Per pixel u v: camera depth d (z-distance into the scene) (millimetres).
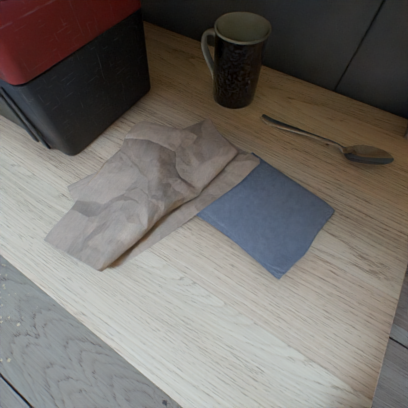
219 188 334
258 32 361
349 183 348
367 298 275
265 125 400
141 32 351
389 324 263
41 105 282
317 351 251
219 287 280
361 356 249
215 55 362
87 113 344
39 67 259
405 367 428
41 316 465
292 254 283
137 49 361
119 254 276
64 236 297
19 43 235
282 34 430
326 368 244
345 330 260
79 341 446
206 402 231
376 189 343
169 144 348
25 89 260
